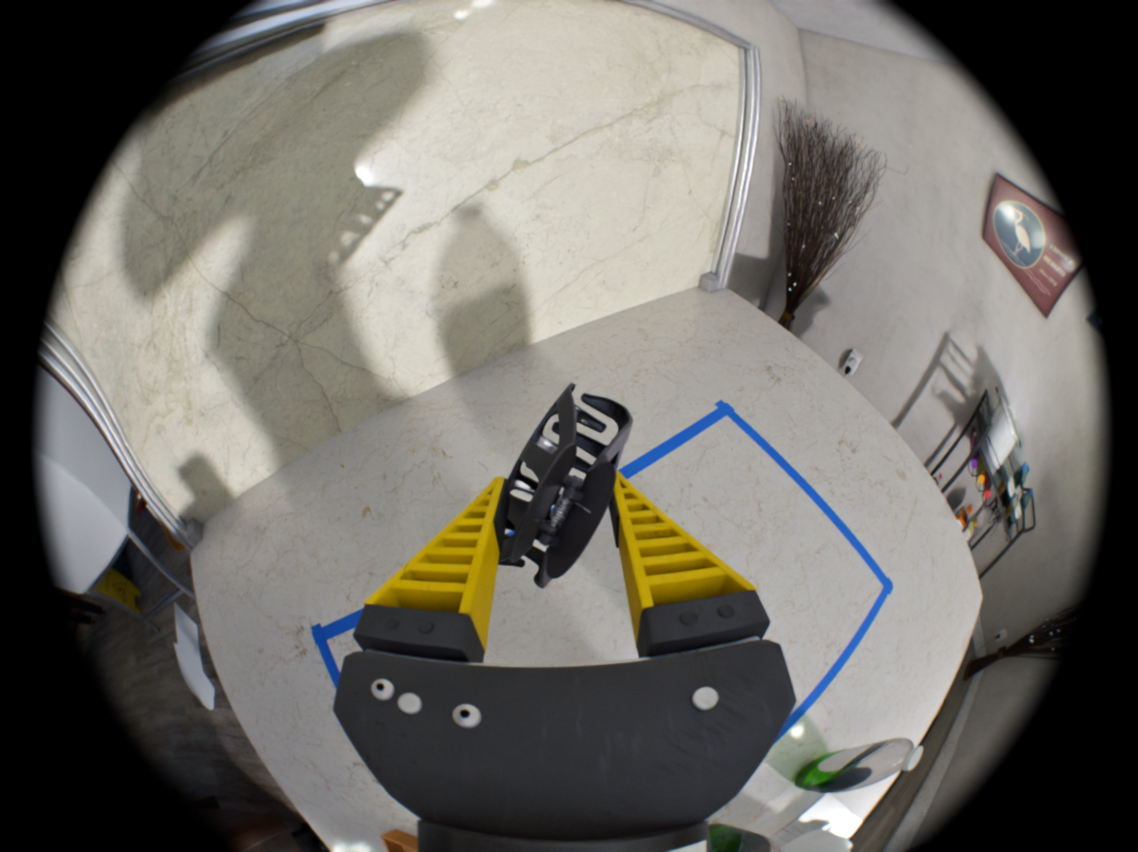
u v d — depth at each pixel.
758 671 0.063
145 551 0.398
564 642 0.395
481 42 0.221
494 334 0.645
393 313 0.496
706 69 0.375
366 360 0.519
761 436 0.586
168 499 0.316
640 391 0.641
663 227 0.677
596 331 0.742
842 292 1.377
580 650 0.389
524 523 0.139
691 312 0.802
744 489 0.524
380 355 0.531
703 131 0.519
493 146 0.389
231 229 0.221
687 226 0.709
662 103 0.434
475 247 0.501
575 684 0.066
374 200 0.355
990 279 0.349
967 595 0.308
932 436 1.141
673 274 0.801
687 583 0.098
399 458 0.547
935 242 0.672
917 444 1.253
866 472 0.539
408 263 0.455
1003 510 0.418
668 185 0.597
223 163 0.111
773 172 1.111
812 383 0.677
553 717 0.059
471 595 0.095
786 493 0.518
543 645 0.392
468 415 0.602
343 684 0.060
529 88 0.332
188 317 0.236
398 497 0.506
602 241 0.626
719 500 0.513
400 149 0.320
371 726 0.050
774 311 1.830
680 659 0.070
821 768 0.187
